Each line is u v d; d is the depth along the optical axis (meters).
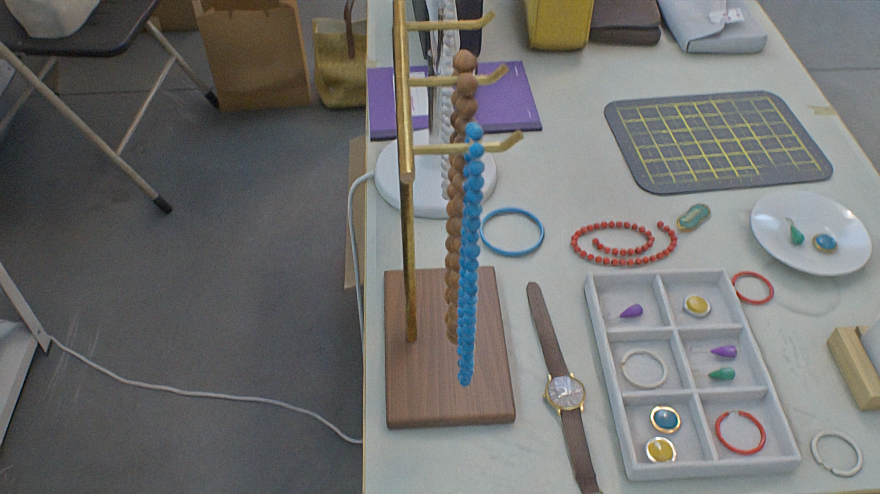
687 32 1.002
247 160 1.992
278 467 1.386
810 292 0.724
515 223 0.789
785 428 0.598
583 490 0.582
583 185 0.830
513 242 0.770
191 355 1.559
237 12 1.946
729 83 0.968
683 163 0.851
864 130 2.089
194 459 1.396
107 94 2.201
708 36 0.993
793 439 0.591
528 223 0.789
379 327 0.695
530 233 0.779
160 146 2.033
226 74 2.053
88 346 1.574
